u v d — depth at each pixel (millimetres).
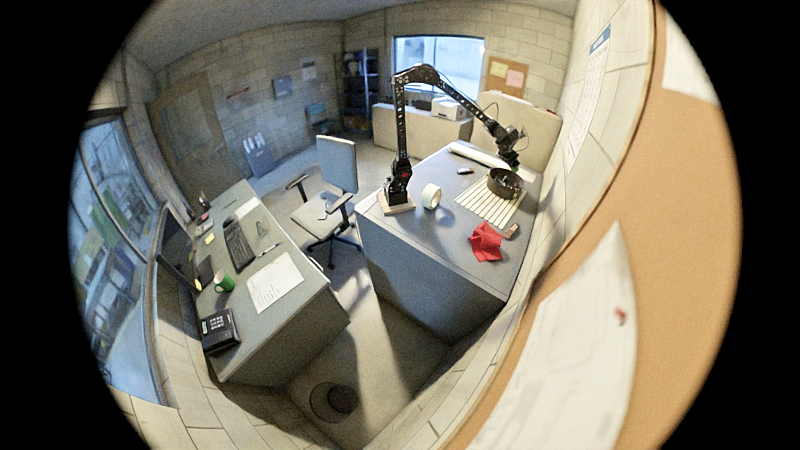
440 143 2571
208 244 876
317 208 1522
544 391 118
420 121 2540
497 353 361
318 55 2560
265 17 1119
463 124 2290
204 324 493
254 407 488
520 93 1840
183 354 320
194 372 312
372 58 2584
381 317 1388
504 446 92
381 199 895
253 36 1419
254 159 2527
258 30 1404
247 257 820
